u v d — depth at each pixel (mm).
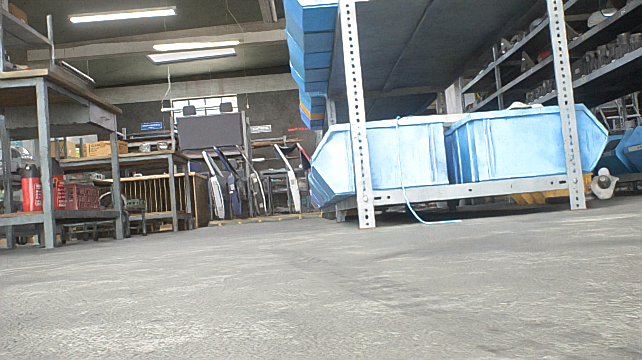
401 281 432
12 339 327
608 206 1810
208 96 14867
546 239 710
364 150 1691
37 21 10070
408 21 2064
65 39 11118
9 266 1274
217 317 341
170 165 6045
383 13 1959
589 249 545
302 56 2430
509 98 5727
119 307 424
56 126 3710
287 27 2299
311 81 2896
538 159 1754
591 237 681
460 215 2333
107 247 2167
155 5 9998
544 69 4560
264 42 11433
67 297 525
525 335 231
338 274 519
